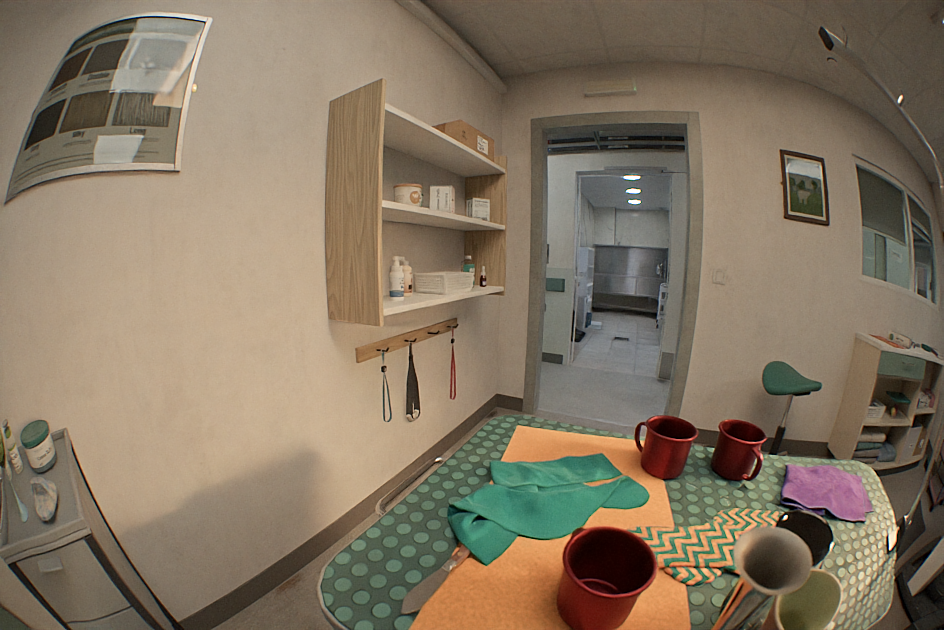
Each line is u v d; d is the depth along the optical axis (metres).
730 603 0.129
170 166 0.566
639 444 0.542
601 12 1.205
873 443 0.968
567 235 3.352
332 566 0.314
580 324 5.213
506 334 2.449
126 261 0.523
